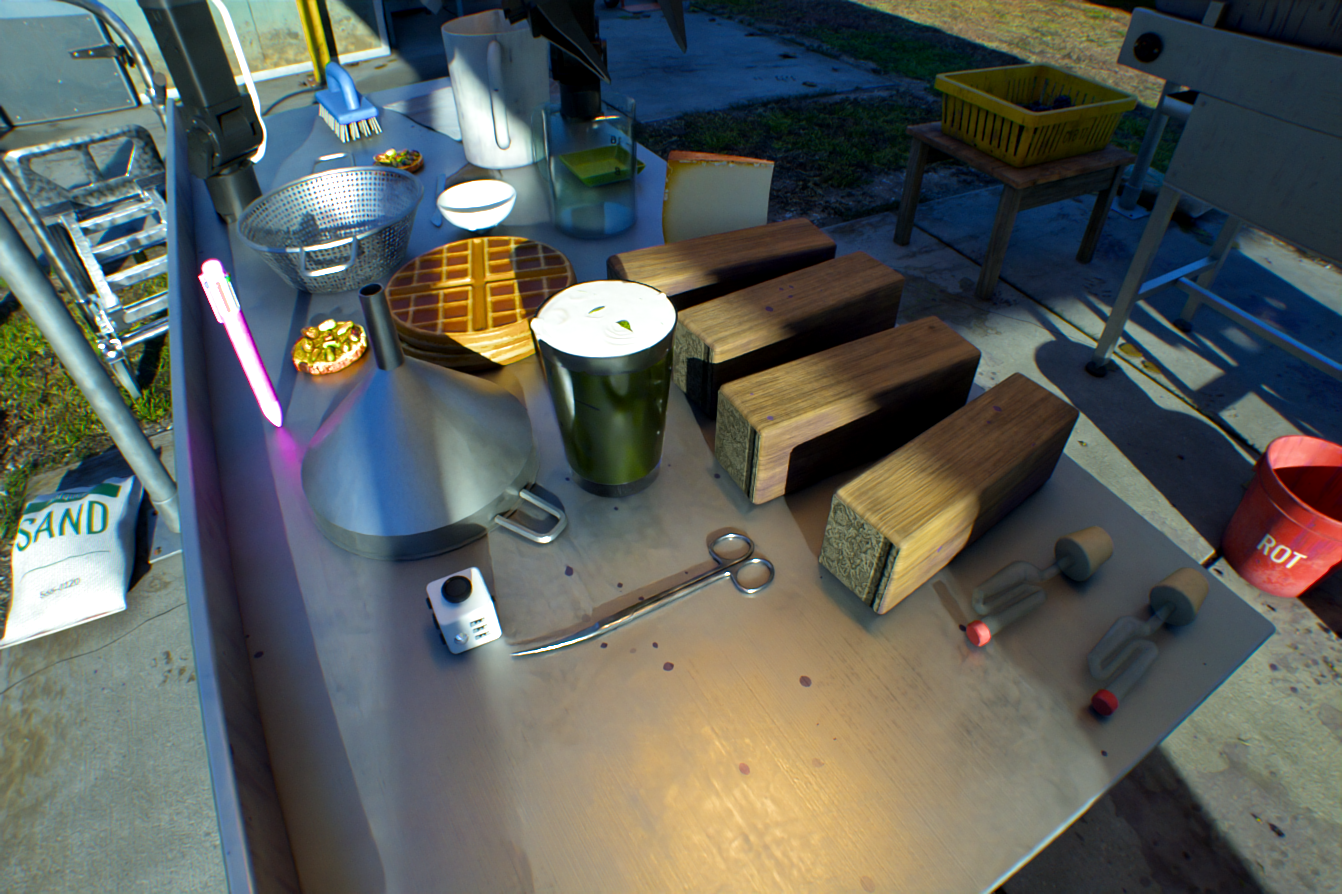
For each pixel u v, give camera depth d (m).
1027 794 0.371
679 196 0.711
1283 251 2.757
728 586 0.471
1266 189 1.478
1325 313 2.405
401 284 0.660
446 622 0.408
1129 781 1.209
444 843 0.350
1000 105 2.021
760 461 0.490
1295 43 1.368
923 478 0.444
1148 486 1.747
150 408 1.902
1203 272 2.079
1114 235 2.761
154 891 1.046
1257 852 1.113
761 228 0.672
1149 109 4.058
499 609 0.455
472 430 0.494
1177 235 2.802
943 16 5.630
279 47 4.146
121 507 1.531
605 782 0.378
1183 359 2.154
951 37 5.054
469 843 0.351
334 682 0.413
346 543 0.483
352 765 0.377
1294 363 2.165
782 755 0.390
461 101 0.886
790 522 0.511
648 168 0.940
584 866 0.345
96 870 1.064
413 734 0.393
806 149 3.230
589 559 0.485
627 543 0.495
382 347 0.456
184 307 0.614
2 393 1.942
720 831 0.360
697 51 4.457
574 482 0.535
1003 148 2.117
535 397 0.602
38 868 1.064
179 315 0.587
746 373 0.571
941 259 2.535
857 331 0.622
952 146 2.216
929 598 0.466
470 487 0.484
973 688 0.419
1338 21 1.294
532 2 0.525
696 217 0.725
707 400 0.575
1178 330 2.274
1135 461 1.812
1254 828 1.141
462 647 0.428
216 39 0.724
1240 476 1.778
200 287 0.733
